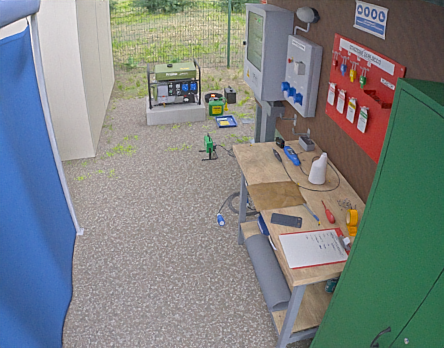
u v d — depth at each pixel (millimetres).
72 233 2636
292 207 1830
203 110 4638
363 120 1775
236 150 2311
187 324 2191
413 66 1318
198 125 4615
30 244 1704
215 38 8925
